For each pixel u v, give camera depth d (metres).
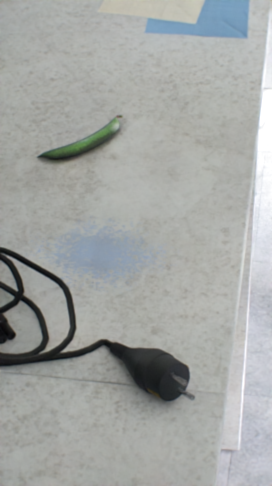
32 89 1.333
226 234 1.162
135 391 1.028
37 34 1.410
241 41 1.391
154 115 1.295
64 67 1.361
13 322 1.087
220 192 1.205
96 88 1.331
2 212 1.191
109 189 1.212
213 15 1.429
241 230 1.166
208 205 1.192
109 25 1.420
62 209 1.192
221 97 1.316
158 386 0.991
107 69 1.356
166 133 1.273
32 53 1.382
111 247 1.153
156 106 1.306
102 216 1.184
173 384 1.001
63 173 1.230
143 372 1.002
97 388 1.031
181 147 1.256
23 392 1.029
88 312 1.094
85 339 1.071
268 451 1.886
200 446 0.985
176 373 0.999
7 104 1.315
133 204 1.195
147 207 1.192
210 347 1.061
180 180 1.219
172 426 1.000
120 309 1.096
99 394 1.026
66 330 1.079
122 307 1.097
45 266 1.136
